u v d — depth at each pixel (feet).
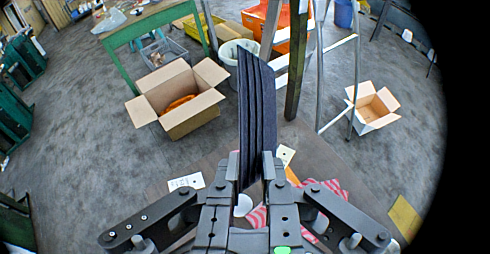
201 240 0.233
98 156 5.323
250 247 0.233
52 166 5.453
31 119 7.197
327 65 5.692
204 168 1.718
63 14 14.600
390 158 3.595
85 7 14.200
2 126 5.471
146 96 5.013
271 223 0.246
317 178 1.460
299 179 1.493
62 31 14.854
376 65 5.329
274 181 0.358
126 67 7.599
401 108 4.218
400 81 4.739
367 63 5.452
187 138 5.119
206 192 0.376
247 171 0.447
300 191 0.341
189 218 0.356
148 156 5.024
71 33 13.182
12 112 5.844
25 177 5.420
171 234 0.320
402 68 5.021
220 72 4.712
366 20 7.090
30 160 5.852
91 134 5.877
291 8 0.986
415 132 3.685
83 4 14.565
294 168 1.556
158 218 0.296
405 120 3.982
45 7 12.878
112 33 4.014
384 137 3.938
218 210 0.285
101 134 5.783
